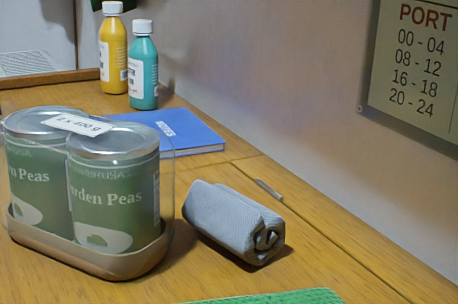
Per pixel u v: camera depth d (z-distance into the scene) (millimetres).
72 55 1546
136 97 842
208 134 736
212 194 490
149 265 459
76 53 1542
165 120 779
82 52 1496
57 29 1498
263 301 415
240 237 456
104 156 410
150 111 812
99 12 1301
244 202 494
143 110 848
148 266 458
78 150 415
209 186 498
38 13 1456
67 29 1511
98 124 460
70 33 1520
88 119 470
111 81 906
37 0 1442
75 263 457
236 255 479
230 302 410
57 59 1529
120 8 881
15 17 1430
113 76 902
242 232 456
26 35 1462
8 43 1446
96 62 1385
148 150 427
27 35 1463
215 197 486
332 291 434
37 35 1477
